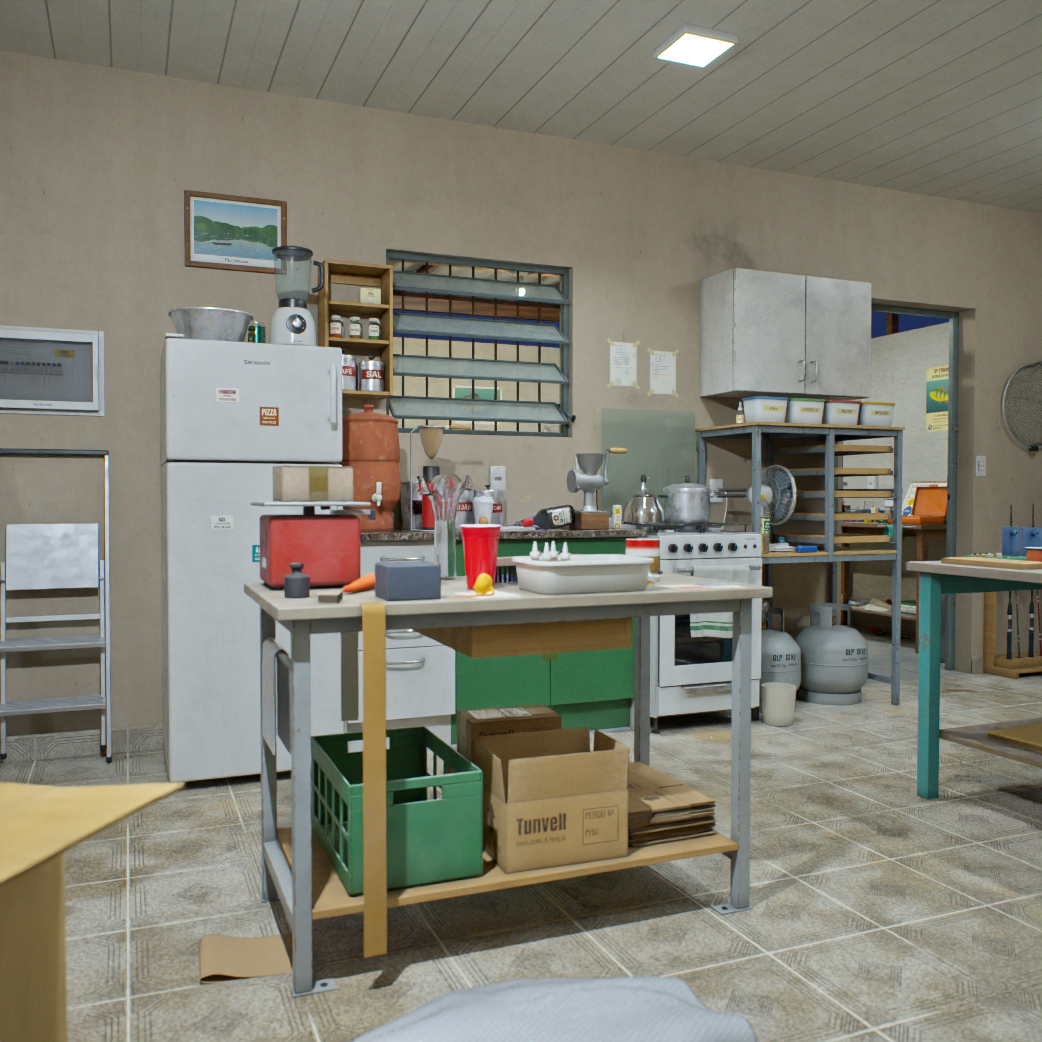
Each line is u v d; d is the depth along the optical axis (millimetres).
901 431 4666
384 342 4030
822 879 2560
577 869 2194
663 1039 1456
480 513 4127
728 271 4565
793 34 3482
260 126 3974
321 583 2272
